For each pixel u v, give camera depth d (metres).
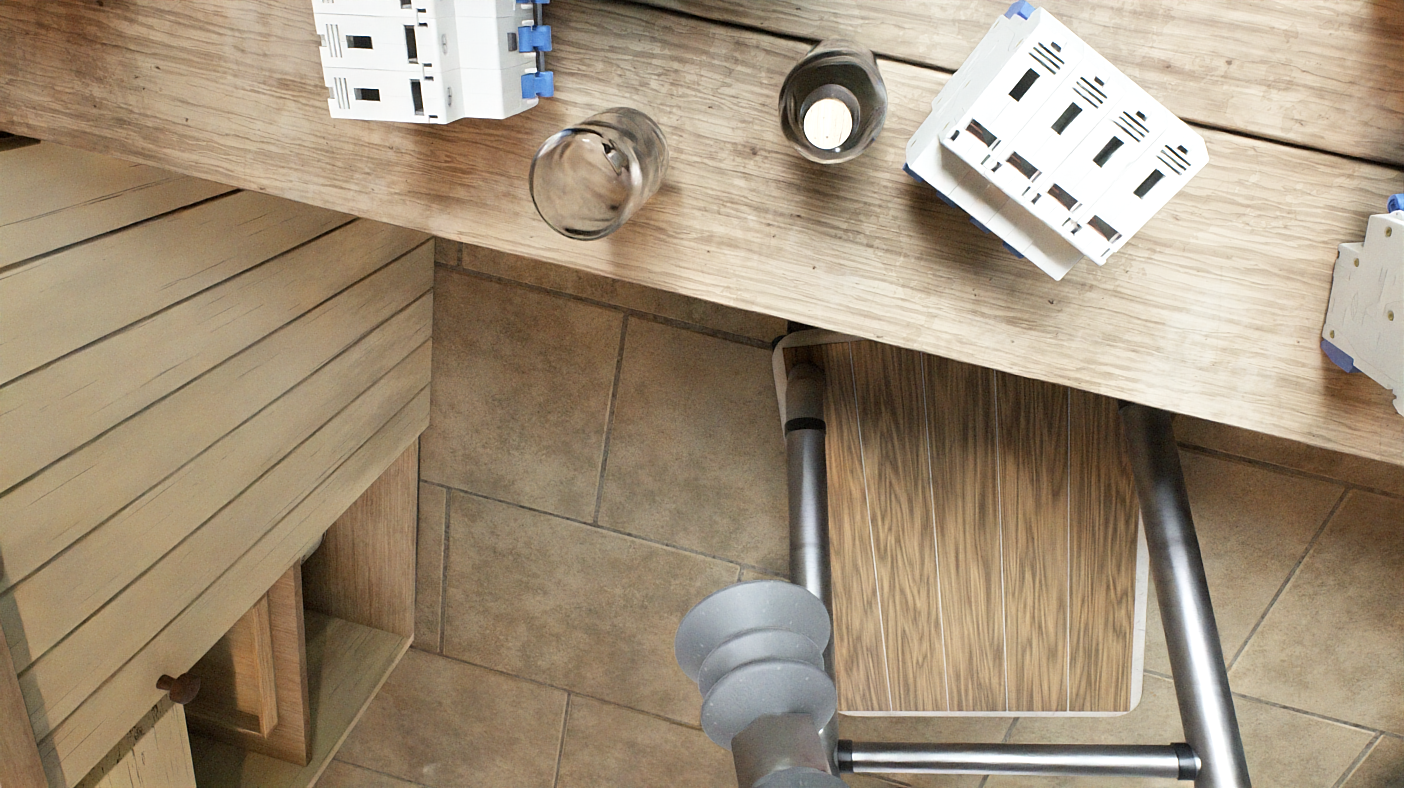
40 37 0.413
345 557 1.565
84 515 0.711
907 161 0.318
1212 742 0.855
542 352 1.421
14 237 0.587
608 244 0.407
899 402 1.187
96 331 0.676
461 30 0.313
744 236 0.394
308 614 1.637
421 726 1.908
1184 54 0.329
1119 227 0.284
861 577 1.332
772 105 0.366
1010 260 0.376
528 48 0.340
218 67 0.404
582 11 0.363
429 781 1.992
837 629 1.387
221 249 0.799
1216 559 1.365
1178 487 0.959
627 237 0.404
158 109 0.419
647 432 1.455
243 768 1.339
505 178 0.402
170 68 0.408
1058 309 0.382
